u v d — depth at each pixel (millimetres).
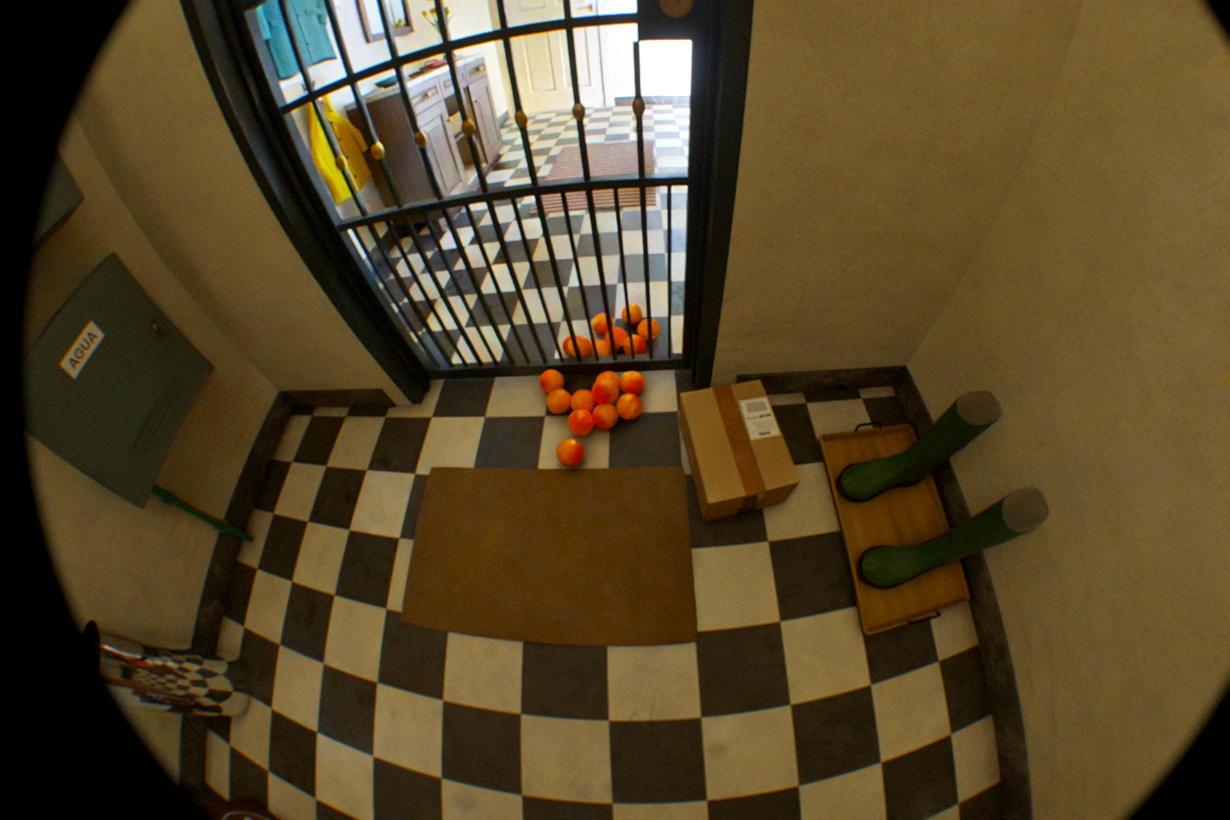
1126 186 317
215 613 526
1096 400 430
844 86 478
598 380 1043
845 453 997
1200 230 200
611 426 1034
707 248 765
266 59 351
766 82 482
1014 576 578
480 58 1879
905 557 738
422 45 1678
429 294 1470
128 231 360
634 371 1118
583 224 1778
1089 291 436
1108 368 404
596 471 976
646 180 692
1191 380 240
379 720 514
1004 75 410
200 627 452
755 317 889
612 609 752
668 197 733
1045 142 464
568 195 1986
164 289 513
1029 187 537
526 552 830
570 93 3236
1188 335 244
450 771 472
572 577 797
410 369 1043
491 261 1603
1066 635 394
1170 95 179
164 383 458
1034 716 385
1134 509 323
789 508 910
